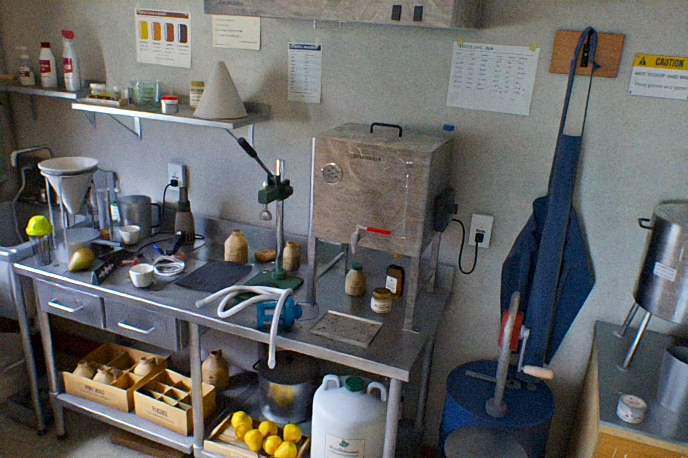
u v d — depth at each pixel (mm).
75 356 3075
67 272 2109
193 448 2160
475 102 1917
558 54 1760
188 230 2389
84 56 2483
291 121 2200
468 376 2054
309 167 2231
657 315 1612
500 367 1602
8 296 2296
